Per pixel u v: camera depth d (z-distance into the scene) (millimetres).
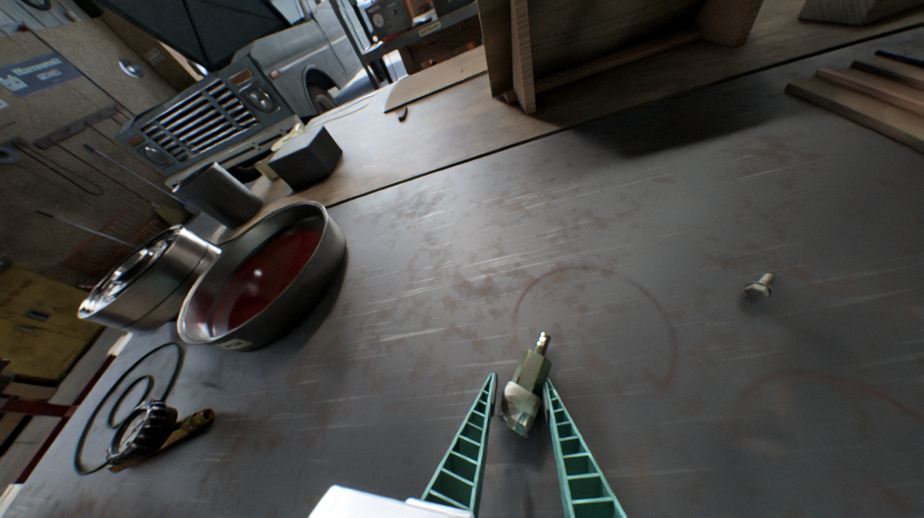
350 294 295
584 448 112
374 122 691
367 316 266
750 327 156
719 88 311
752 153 235
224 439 228
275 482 190
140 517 205
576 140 339
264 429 222
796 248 174
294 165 529
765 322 154
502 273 244
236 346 272
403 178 430
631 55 425
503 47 410
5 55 2276
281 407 231
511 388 159
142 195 3212
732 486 119
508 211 295
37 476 277
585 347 181
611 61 432
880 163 188
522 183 319
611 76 421
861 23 298
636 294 192
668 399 148
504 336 205
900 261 148
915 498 96
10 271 1887
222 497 195
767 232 187
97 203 2788
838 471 109
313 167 535
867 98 220
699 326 166
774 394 133
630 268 206
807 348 140
